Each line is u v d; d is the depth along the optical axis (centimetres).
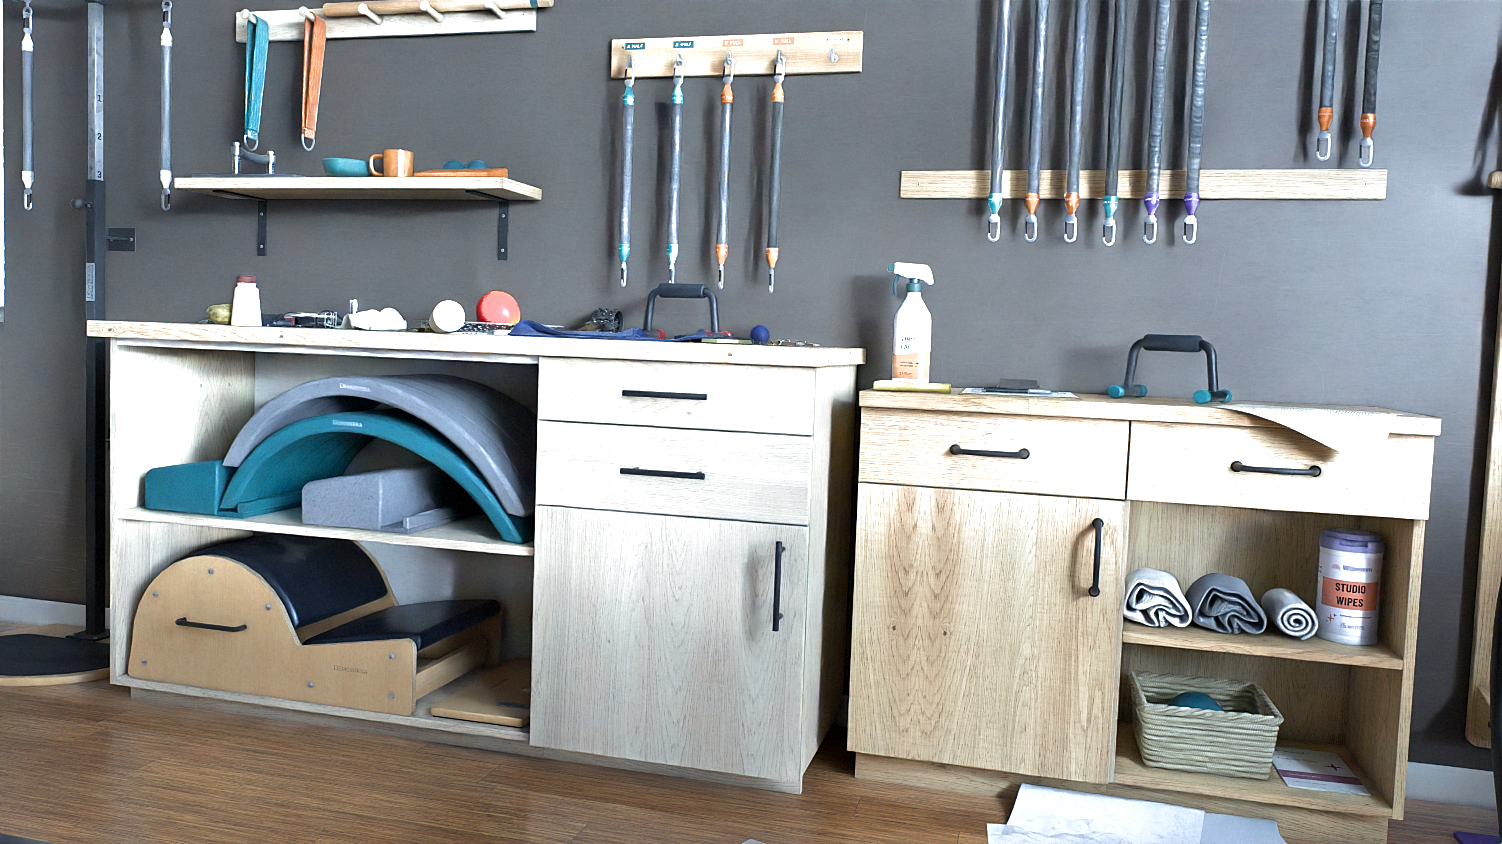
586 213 270.3
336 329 231.7
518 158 274.2
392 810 205.4
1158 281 237.4
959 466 213.0
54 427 315.0
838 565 243.1
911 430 215.0
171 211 301.2
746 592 212.7
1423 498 192.8
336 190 269.3
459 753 234.2
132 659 254.3
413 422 243.3
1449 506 225.3
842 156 253.5
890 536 217.1
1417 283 224.8
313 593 252.7
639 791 218.0
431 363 280.5
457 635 274.7
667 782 222.9
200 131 297.5
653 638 218.1
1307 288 230.0
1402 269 225.4
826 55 251.4
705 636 215.3
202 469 248.7
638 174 266.3
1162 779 208.3
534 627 224.6
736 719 214.5
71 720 245.0
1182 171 234.0
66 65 307.7
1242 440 199.8
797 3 254.4
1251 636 209.4
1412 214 224.4
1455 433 224.4
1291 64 228.7
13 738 233.4
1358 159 226.4
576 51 268.9
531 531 235.4
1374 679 212.7
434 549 282.9
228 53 294.1
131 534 256.8
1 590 322.8
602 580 220.3
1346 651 201.0
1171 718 211.2
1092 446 206.5
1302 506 197.8
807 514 208.9
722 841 197.6
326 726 246.7
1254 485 199.7
